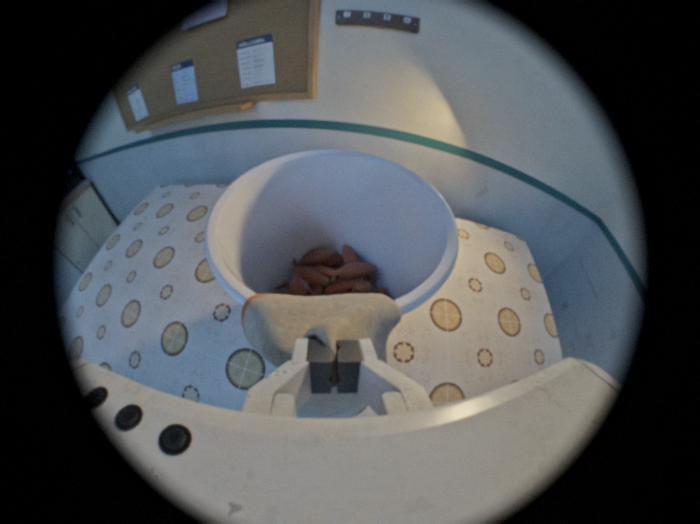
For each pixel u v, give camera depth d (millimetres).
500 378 347
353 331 102
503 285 500
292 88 495
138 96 446
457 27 276
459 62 356
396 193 310
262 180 273
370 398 69
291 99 534
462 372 360
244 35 342
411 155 629
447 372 361
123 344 301
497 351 386
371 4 273
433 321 428
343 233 419
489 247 587
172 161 755
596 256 538
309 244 427
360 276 377
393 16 288
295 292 352
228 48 370
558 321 726
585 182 454
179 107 526
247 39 354
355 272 369
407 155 632
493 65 327
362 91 492
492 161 560
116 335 308
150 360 302
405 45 357
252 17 296
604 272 484
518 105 387
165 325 357
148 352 310
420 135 567
